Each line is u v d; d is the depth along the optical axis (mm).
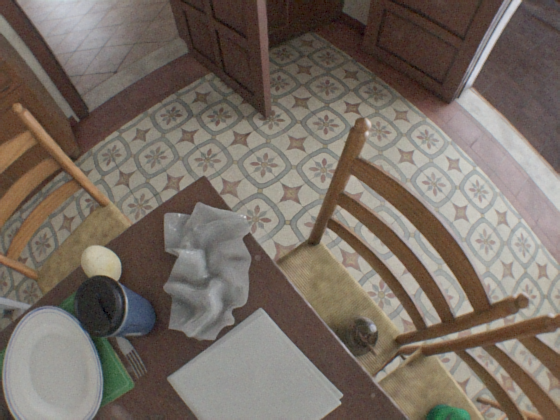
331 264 856
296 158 1513
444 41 1356
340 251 1323
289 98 1672
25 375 431
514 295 368
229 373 457
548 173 1460
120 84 1798
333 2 1769
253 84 1457
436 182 1444
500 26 1197
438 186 1435
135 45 1975
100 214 937
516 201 1390
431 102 1661
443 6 1184
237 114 1635
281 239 1353
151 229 566
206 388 447
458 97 1670
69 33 2203
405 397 697
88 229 917
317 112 1627
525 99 1716
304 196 1430
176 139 1584
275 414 429
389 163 1491
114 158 1556
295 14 1683
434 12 1250
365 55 1827
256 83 1425
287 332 489
